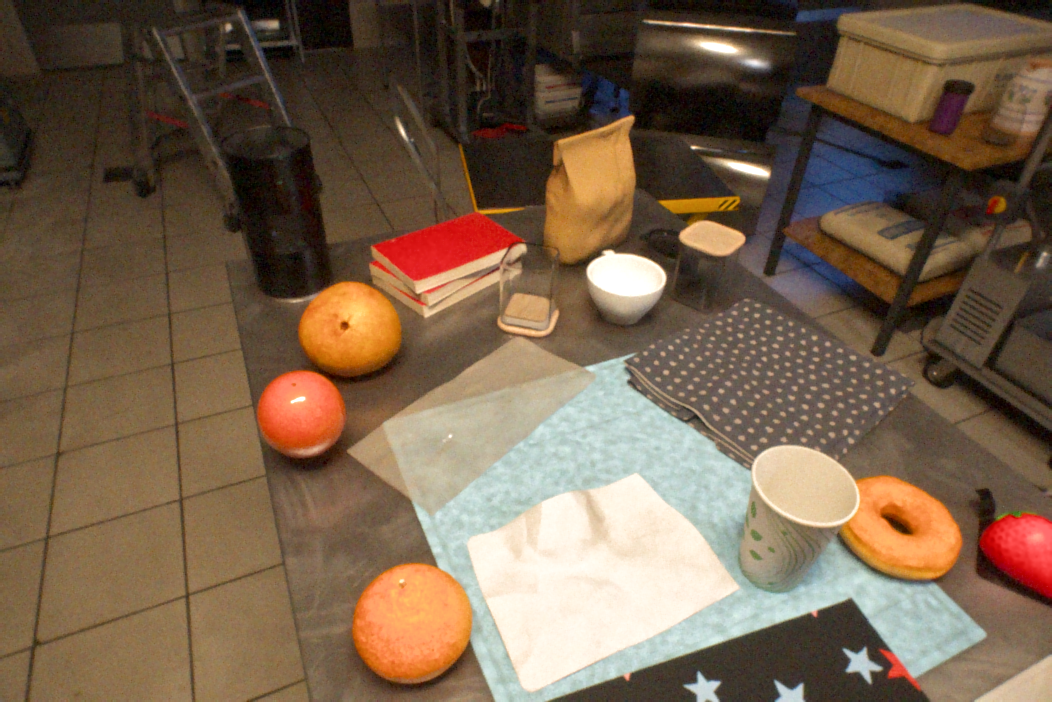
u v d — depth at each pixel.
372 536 0.601
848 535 0.585
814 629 0.537
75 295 2.450
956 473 0.681
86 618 1.479
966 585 0.580
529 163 1.931
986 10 2.279
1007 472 0.684
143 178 3.059
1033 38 2.002
